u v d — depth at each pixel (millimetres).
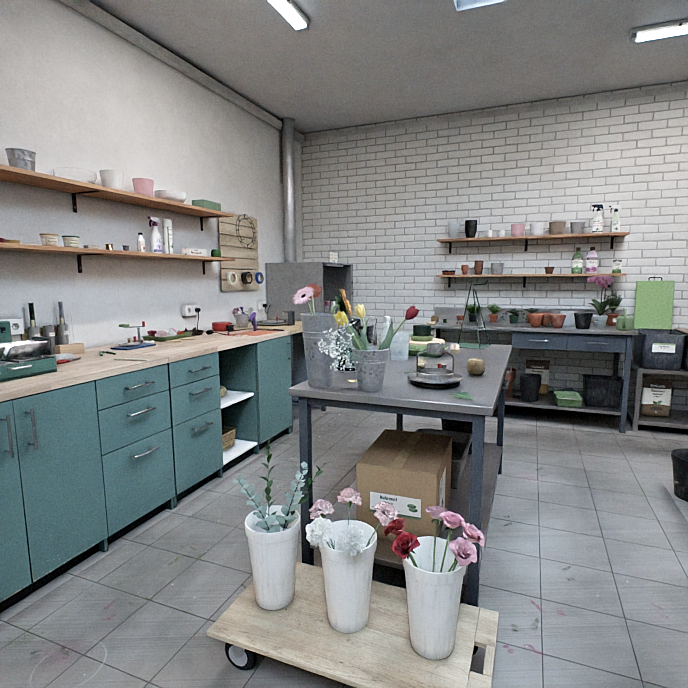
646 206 4164
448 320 4874
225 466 3179
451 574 1337
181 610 1847
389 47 3351
